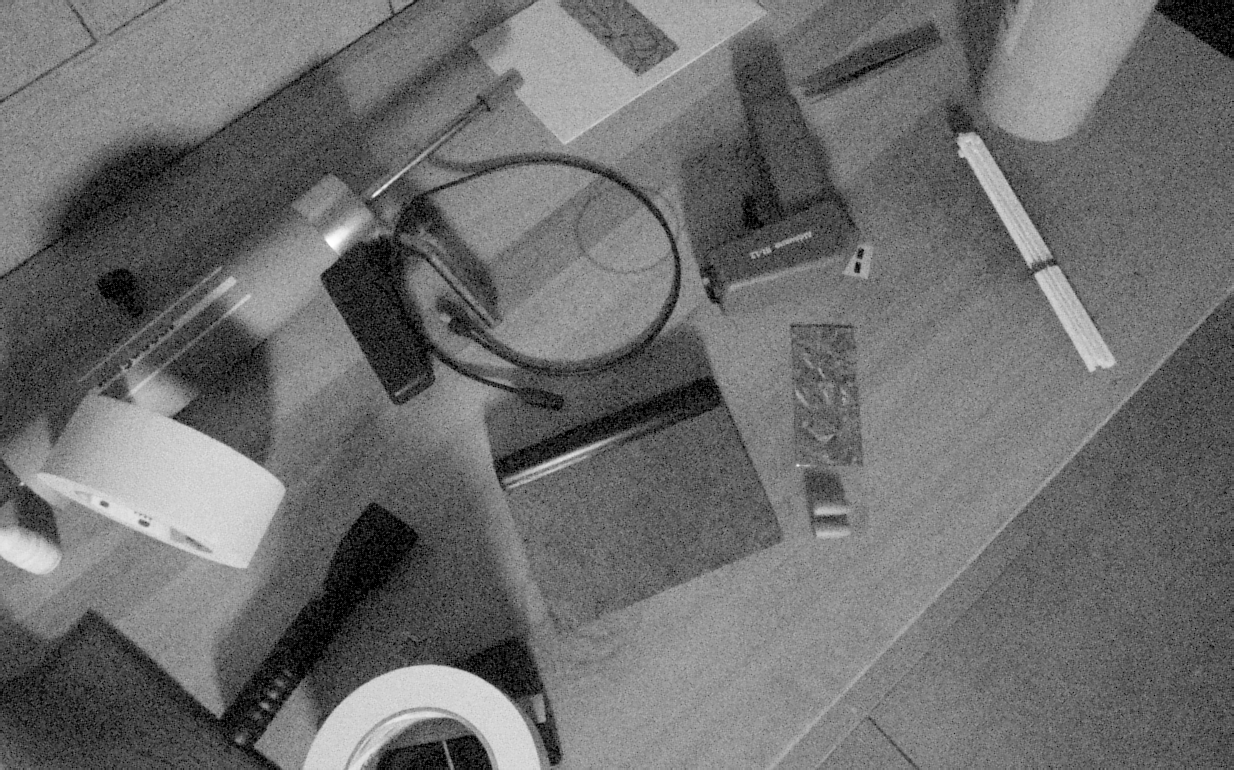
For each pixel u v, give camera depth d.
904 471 0.646
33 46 0.628
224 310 0.648
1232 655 1.463
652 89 0.778
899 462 0.649
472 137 0.764
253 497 0.570
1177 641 1.473
